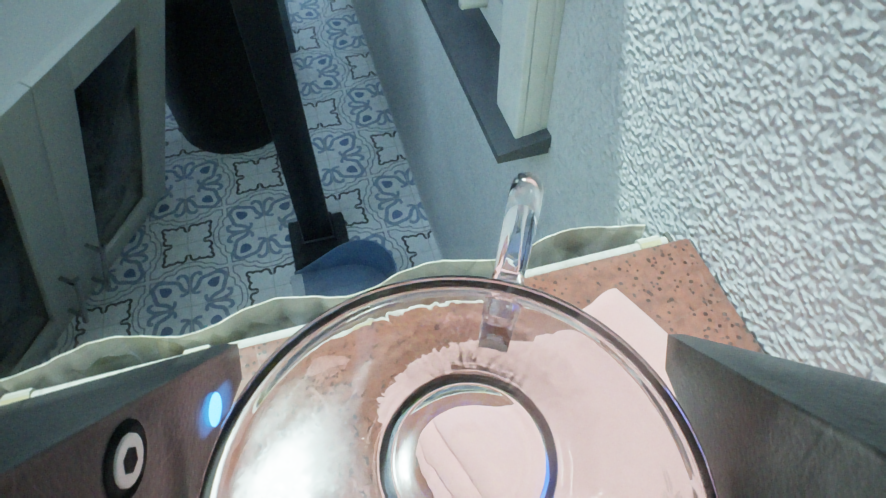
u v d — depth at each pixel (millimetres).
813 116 329
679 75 435
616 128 542
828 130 321
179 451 80
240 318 445
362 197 1781
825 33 310
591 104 579
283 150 1368
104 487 63
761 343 414
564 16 593
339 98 2037
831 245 337
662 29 443
